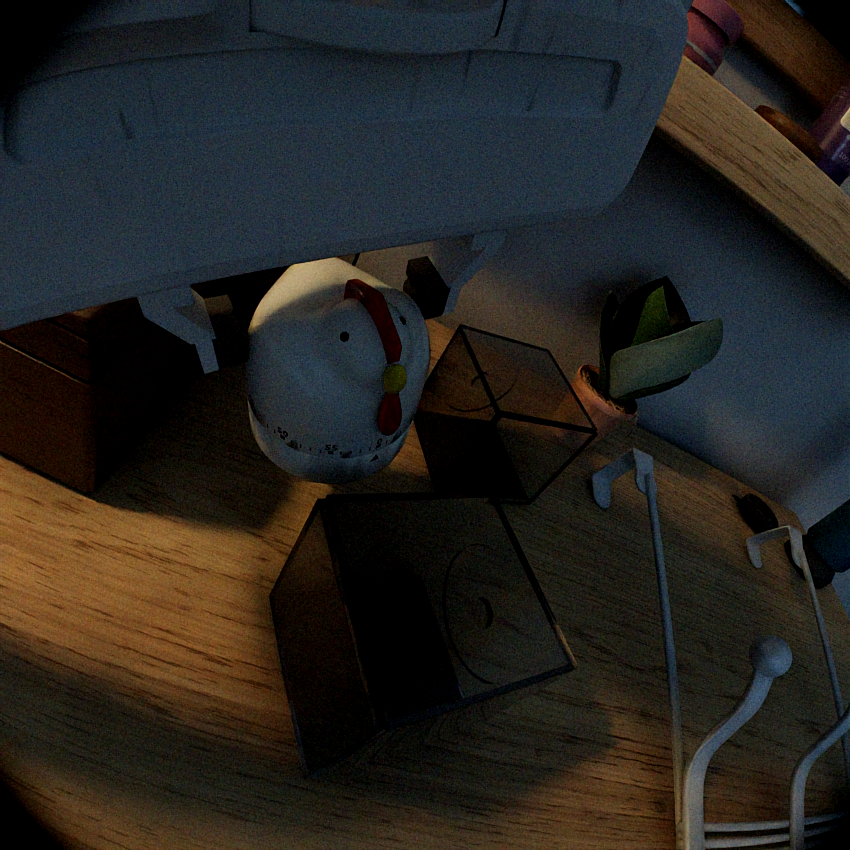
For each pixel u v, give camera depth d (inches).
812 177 10.22
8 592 6.36
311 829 6.28
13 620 6.16
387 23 2.94
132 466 8.71
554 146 5.22
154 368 8.12
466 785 7.67
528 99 4.66
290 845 6.02
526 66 4.32
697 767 8.69
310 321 6.06
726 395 19.88
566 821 7.93
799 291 16.72
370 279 7.01
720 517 18.31
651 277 17.13
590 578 12.53
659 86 5.06
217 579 8.12
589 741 9.25
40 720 5.56
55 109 2.84
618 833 8.14
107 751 5.76
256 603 8.17
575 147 5.37
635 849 8.04
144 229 3.84
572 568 12.46
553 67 4.45
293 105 3.70
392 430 6.55
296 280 6.49
